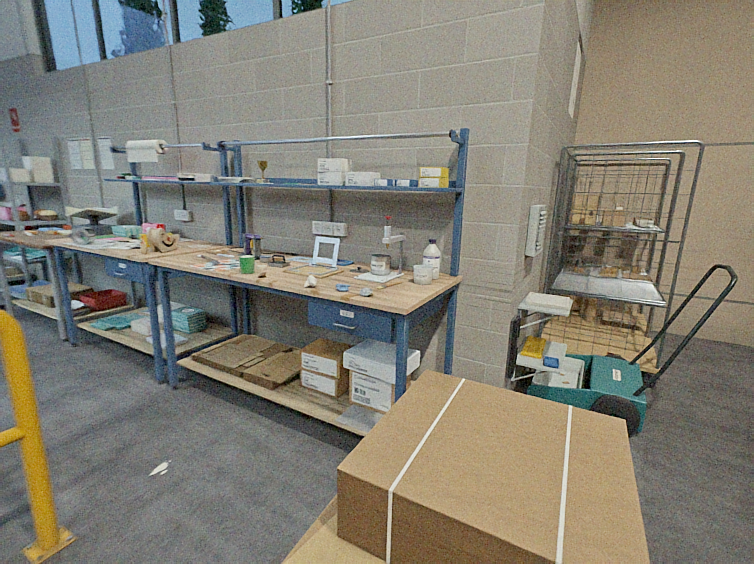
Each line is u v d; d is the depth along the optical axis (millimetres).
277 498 1751
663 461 2067
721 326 3742
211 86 2914
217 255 2610
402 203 2308
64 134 4083
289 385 2369
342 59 2333
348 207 2504
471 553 966
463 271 2196
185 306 3329
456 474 1114
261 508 1697
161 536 1561
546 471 1136
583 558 877
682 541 1604
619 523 971
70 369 2900
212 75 2888
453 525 975
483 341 2213
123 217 3832
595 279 3360
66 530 1577
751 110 3382
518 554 906
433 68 2075
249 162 2865
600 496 1052
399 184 2068
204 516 1653
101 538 1551
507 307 2109
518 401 1505
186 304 3582
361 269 2256
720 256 3651
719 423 2426
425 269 1927
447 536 990
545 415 1418
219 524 1616
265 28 2572
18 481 1836
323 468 1939
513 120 1926
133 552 1495
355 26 2253
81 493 1768
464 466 1146
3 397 2524
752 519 1728
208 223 3221
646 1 3589
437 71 2067
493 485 1078
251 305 3143
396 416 1384
